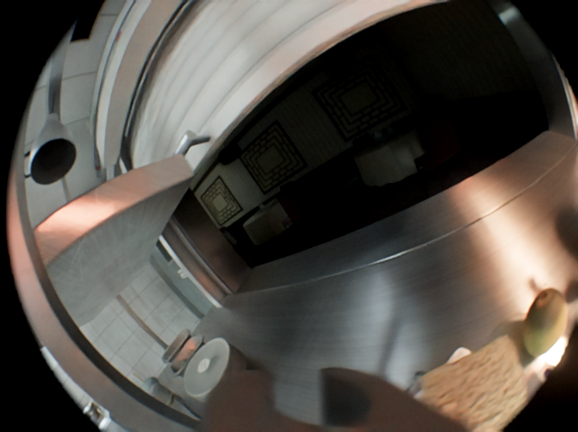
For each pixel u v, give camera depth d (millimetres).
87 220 54
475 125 1358
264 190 4734
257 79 201
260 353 318
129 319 811
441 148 1153
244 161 4518
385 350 193
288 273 598
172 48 251
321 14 145
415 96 2575
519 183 192
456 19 444
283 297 488
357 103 3058
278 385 218
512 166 236
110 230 79
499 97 664
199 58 232
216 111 266
